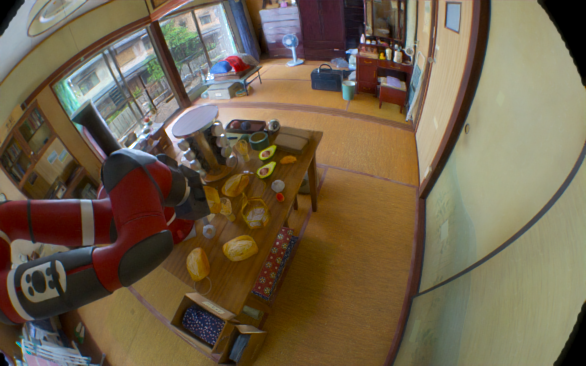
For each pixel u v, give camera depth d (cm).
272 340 103.5
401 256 121.2
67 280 13.4
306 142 92.3
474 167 67.0
